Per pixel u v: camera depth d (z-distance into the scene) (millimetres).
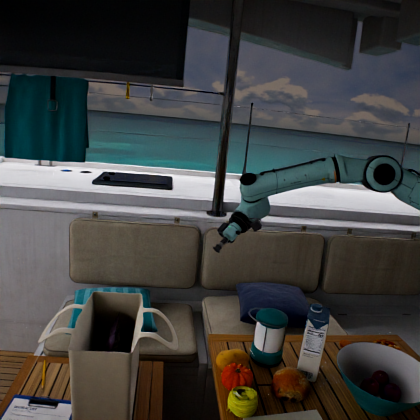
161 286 1966
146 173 2826
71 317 1538
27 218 1862
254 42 2111
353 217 2218
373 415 862
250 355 1057
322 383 973
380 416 859
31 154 1835
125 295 1340
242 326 1629
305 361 969
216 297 1899
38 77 1754
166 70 1745
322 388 953
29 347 2044
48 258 1926
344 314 2065
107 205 1998
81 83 1777
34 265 1927
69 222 1891
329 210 2190
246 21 1889
